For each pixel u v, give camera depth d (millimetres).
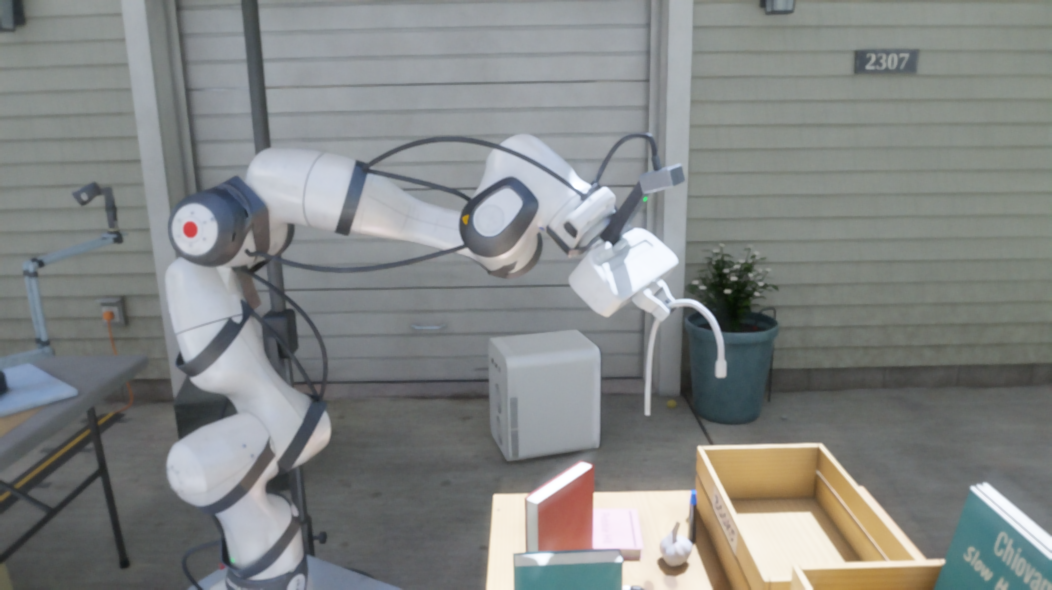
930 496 2885
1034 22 3500
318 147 3862
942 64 3553
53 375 2224
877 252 3779
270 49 3742
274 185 1026
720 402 3543
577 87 3794
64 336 3866
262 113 1847
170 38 3677
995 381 3970
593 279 916
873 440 3374
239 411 1147
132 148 3639
